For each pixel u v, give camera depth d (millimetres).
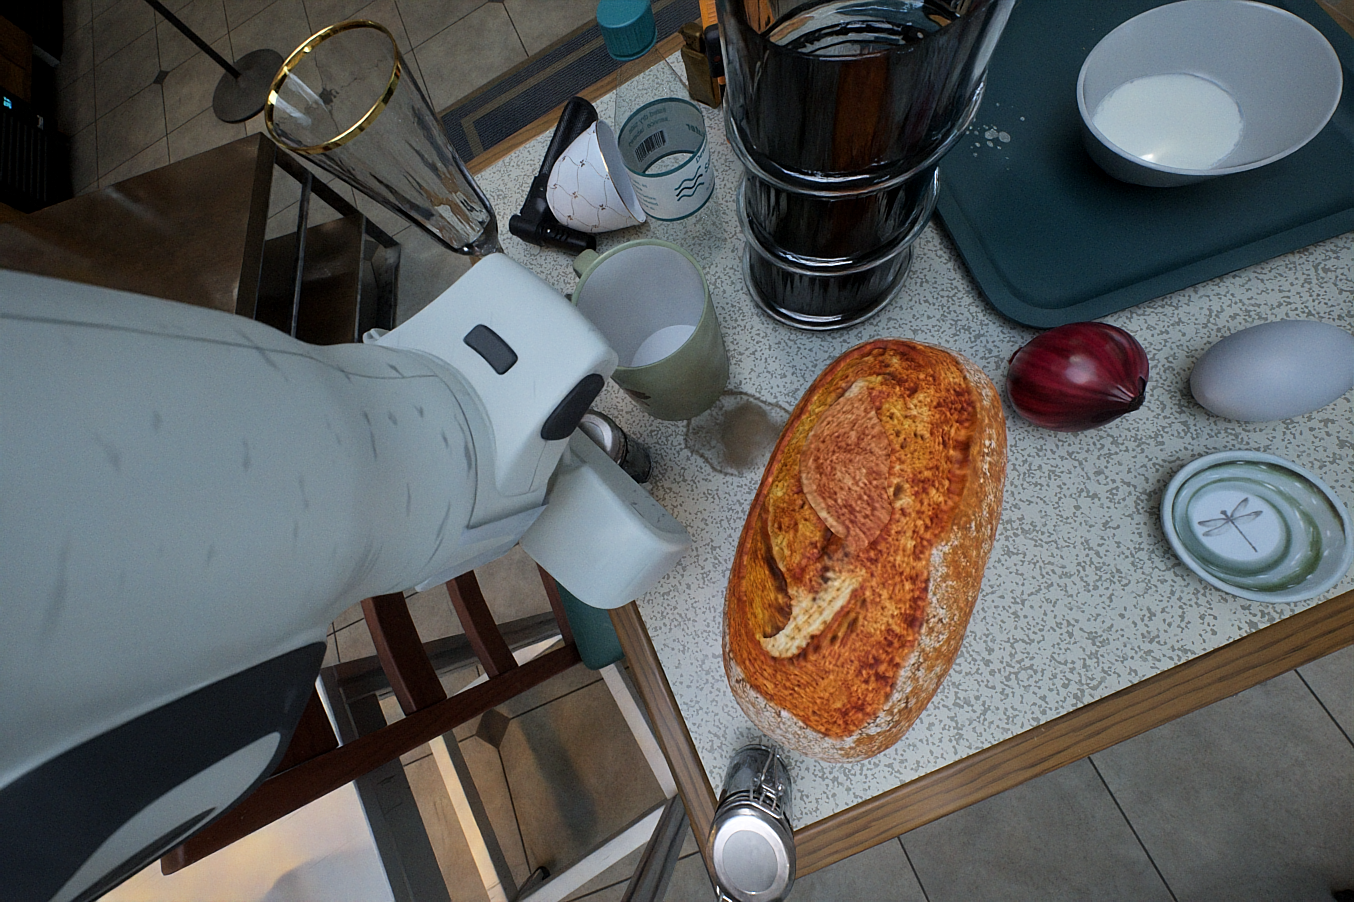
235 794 135
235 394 90
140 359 79
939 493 260
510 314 167
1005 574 330
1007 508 339
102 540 70
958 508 255
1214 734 848
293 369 104
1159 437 329
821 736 264
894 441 270
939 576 252
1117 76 360
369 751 392
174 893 420
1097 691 305
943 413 274
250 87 1912
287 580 98
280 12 2037
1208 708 858
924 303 386
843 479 267
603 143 437
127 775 94
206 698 105
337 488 104
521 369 163
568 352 164
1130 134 354
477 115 1624
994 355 365
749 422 395
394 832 411
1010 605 326
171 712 99
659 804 911
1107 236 363
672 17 1528
